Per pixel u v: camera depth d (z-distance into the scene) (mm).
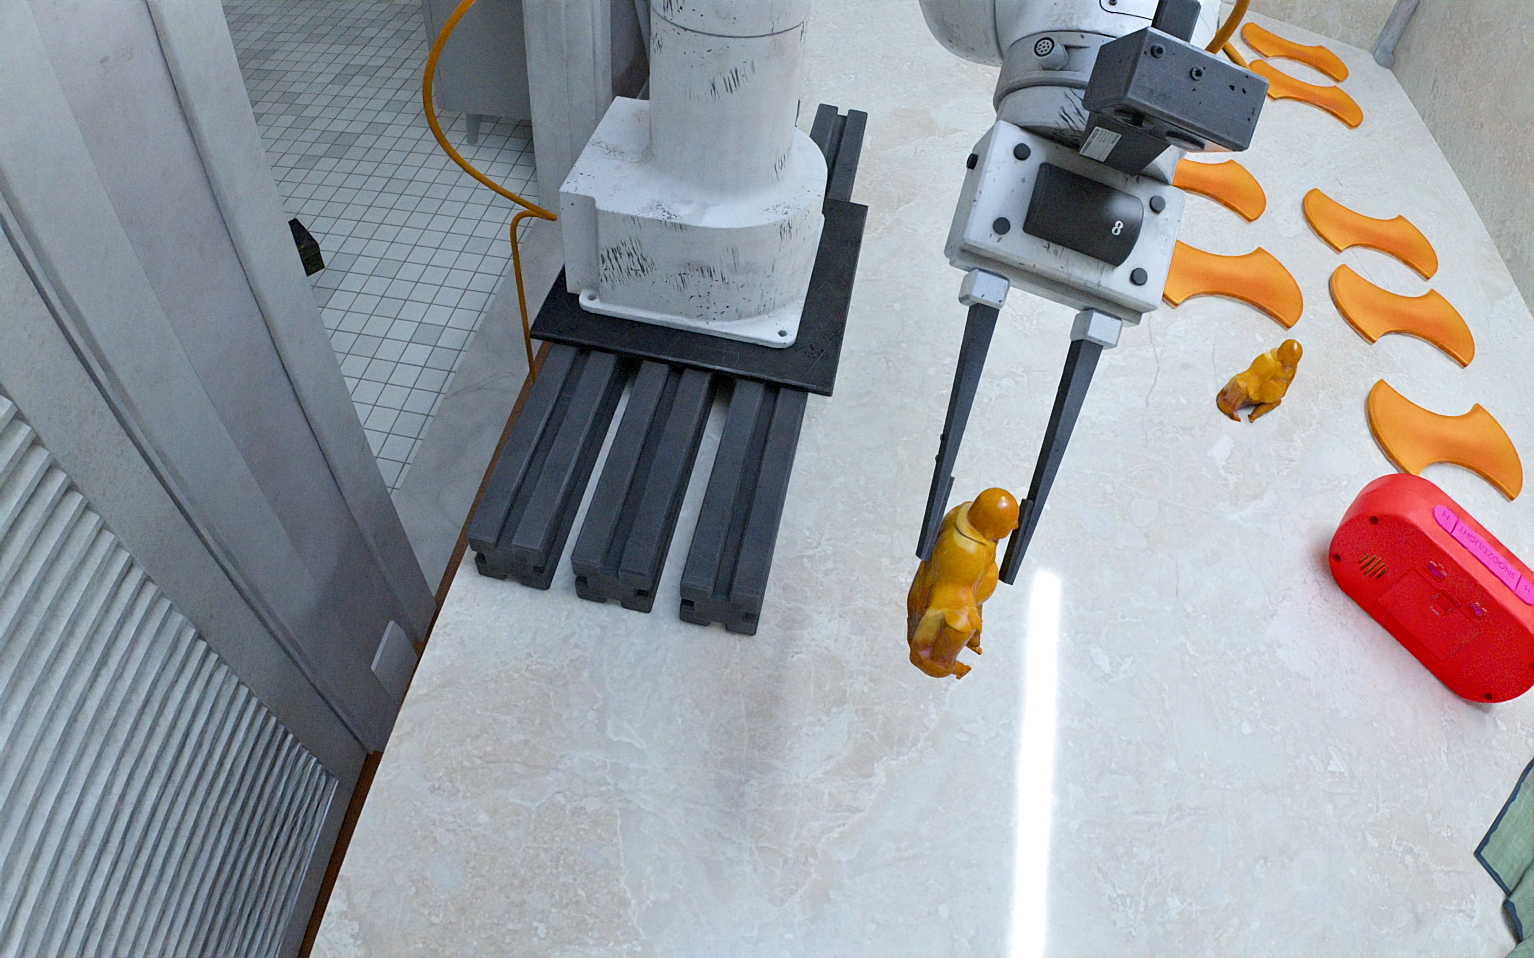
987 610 491
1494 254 796
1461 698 482
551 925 373
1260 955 387
